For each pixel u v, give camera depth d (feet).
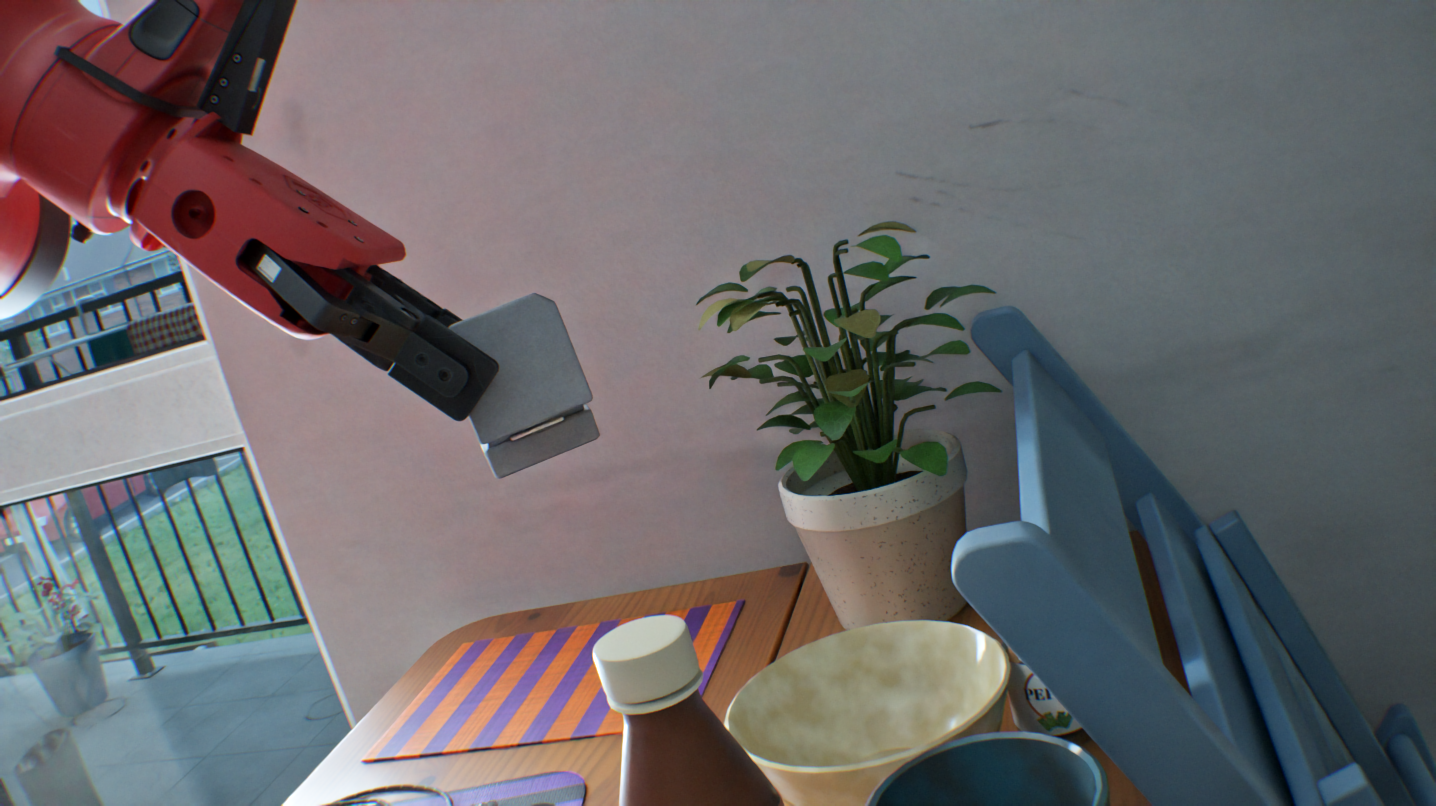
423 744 2.471
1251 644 1.979
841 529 2.297
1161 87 2.504
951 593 2.381
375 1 2.831
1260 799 1.385
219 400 3.909
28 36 1.605
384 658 3.354
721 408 2.926
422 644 3.311
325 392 3.156
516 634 2.972
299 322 1.638
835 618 2.554
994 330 2.555
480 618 3.244
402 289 1.848
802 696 1.985
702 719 1.306
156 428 4.000
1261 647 1.966
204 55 1.697
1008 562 1.373
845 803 1.653
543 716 2.458
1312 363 2.590
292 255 1.611
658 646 1.268
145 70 1.616
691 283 2.857
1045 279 2.675
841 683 2.007
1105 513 1.978
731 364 2.465
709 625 2.692
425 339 1.712
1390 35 2.364
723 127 2.737
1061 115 2.568
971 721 1.636
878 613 2.369
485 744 2.398
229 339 3.178
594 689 2.523
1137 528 2.605
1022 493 1.781
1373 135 2.429
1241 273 2.574
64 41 1.610
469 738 2.444
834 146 2.695
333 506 3.250
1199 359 2.646
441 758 2.401
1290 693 1.975
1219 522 2.454
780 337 2.602
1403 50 2.366
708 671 2.462
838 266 2.313
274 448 3.241
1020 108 2.583
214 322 3.176
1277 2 2.401
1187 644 1.926
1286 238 2.532
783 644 2.499
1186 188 2.551
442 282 2.995
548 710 2.480
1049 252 2.655
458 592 3.236
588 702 2.468
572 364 1.800
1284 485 2.677
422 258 2.989
